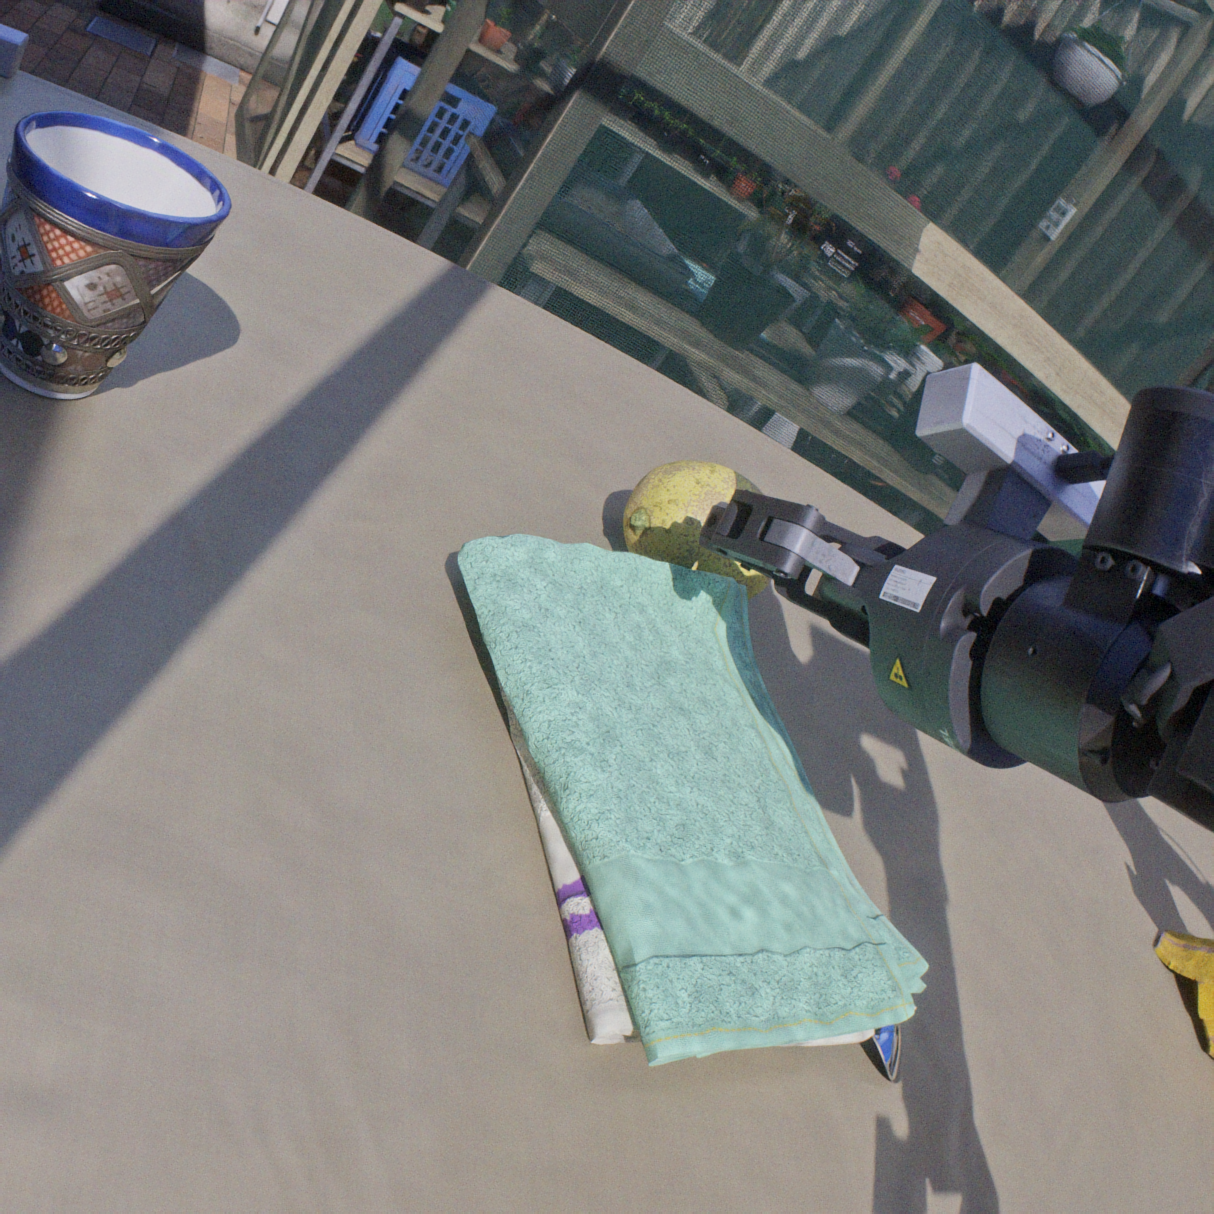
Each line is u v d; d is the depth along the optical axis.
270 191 0.672
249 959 0.265
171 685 0.324
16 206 0.349
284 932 0.275
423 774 0.340
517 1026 0.281
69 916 0.254
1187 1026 0.448
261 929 0.273
